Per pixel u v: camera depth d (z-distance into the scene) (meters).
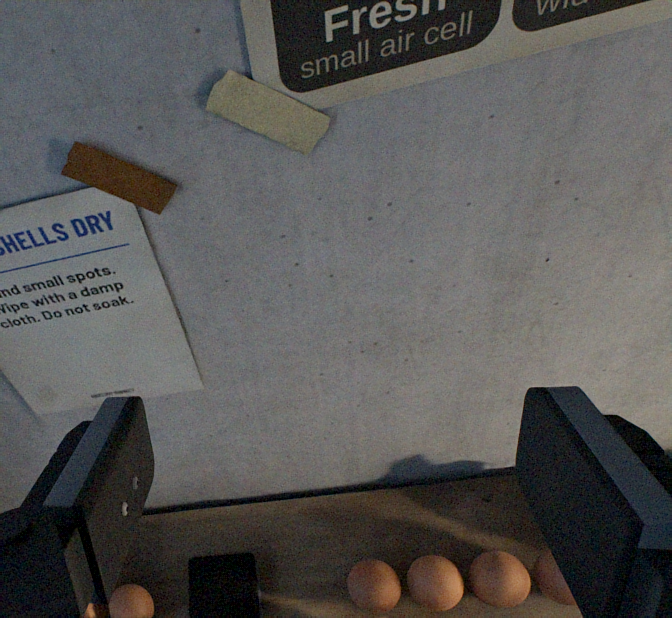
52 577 0.076
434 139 0.298
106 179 0.315
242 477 0.590
